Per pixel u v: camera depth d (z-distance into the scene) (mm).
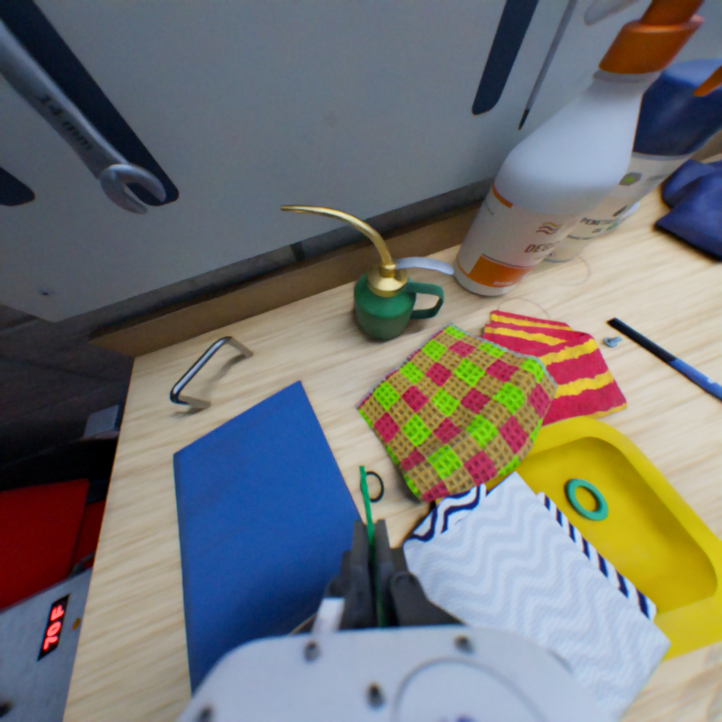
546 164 180
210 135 155
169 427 279
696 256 301
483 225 250
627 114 152
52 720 315
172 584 204
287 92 149
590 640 141
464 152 228
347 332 314
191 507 228
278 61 137
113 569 215
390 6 133
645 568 168
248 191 192
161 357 335
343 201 230
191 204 186
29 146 133
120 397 468
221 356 322
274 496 223
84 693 178
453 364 252
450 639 60
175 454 257
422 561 176
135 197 170
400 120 185
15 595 360
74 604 371
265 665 60
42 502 422
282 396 275
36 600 336
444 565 169
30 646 318
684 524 166
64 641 348
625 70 139
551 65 187
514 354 234
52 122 111
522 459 190
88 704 175
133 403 302
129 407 300
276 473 233
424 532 184
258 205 205
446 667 53
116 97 128
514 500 189
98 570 216
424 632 63
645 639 138
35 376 333
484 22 152
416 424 229
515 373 216
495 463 184
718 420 211
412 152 210
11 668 298
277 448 245
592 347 223
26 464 603
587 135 162
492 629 61
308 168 193
